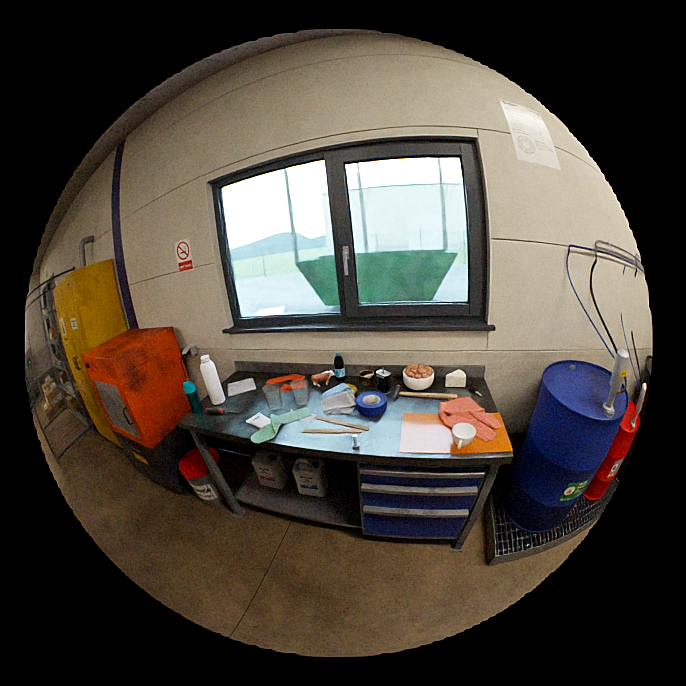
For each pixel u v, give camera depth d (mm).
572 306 1097
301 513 1453
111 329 1856
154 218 1556
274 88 1035
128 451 1736
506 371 1347
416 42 648
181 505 1633
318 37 746
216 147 1260
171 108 1158
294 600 987
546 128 726
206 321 1755
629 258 792
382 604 930
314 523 1540
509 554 922
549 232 1007
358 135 1087
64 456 1789
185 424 1235
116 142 1260
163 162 1365
